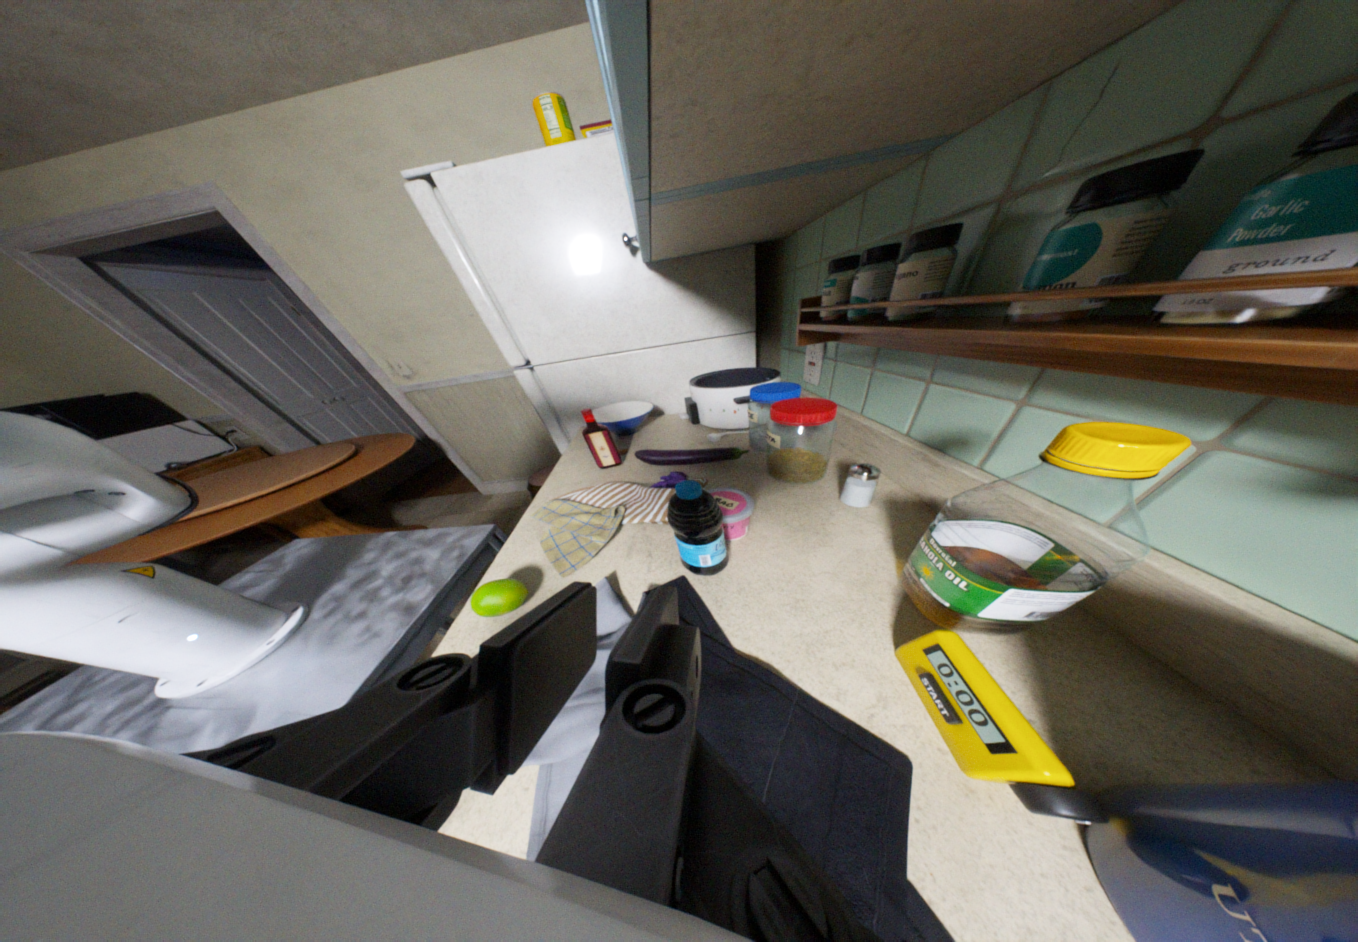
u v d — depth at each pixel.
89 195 1.080
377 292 1.303
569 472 0.636
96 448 0.244
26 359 1.468
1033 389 0.261
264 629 0.365
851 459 0.514
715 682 0.229
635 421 0.722
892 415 0.436
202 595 0.329
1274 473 0.162
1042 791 0.146
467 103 0.954
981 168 0.262
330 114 0.963
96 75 0.786
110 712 0.318
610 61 0.157
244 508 1.038
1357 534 0.145
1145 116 0.177
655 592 0.081
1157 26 0.167
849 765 0.184
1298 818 0.096
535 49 0.887
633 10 0.118
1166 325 0.160
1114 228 0.169
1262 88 0.144
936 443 0.372
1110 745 0.178
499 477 2.070
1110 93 0.187
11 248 1.169
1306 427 0.152
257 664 0.345
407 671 0.052
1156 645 0.209
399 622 0.370
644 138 0.203
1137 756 0.172
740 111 0.189
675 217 0.374
